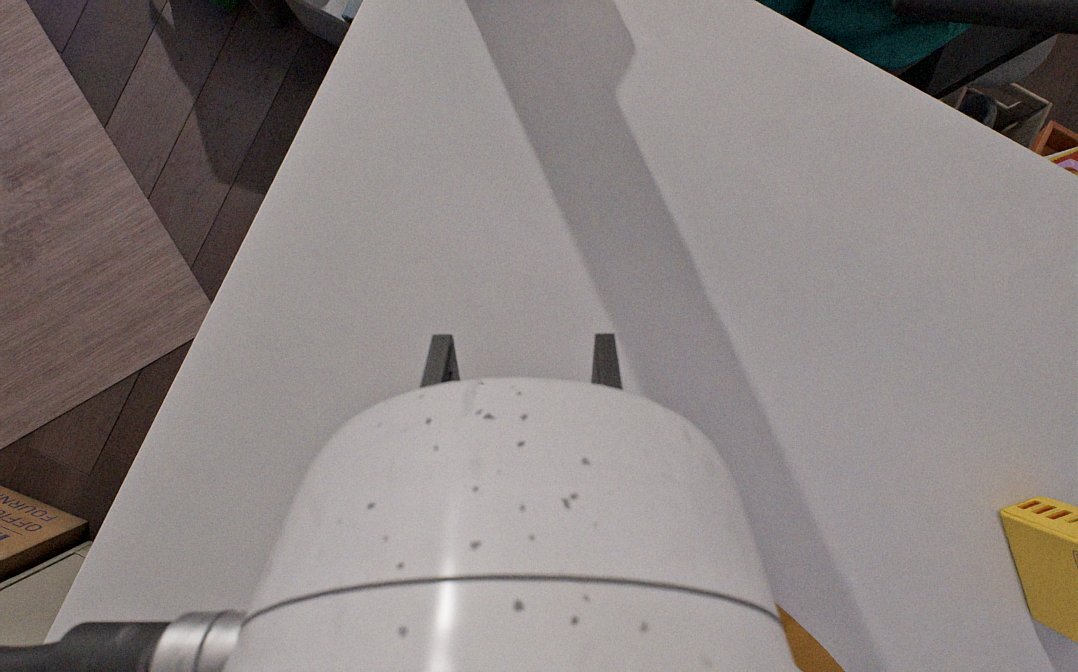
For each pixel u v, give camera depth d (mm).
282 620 59
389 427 75
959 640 323
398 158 303
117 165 980
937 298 318
